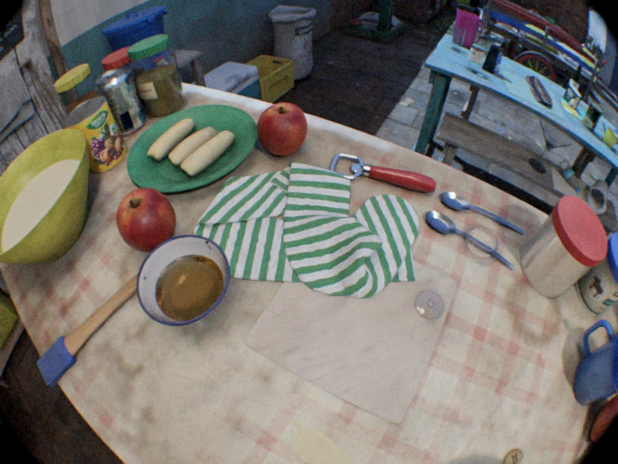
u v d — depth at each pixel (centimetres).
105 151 38.7
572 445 15.5
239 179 37.9
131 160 38.7
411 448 20.2
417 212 35.4
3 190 28.5
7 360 81.9
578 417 17.8
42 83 88.1
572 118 87.2
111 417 20.9
